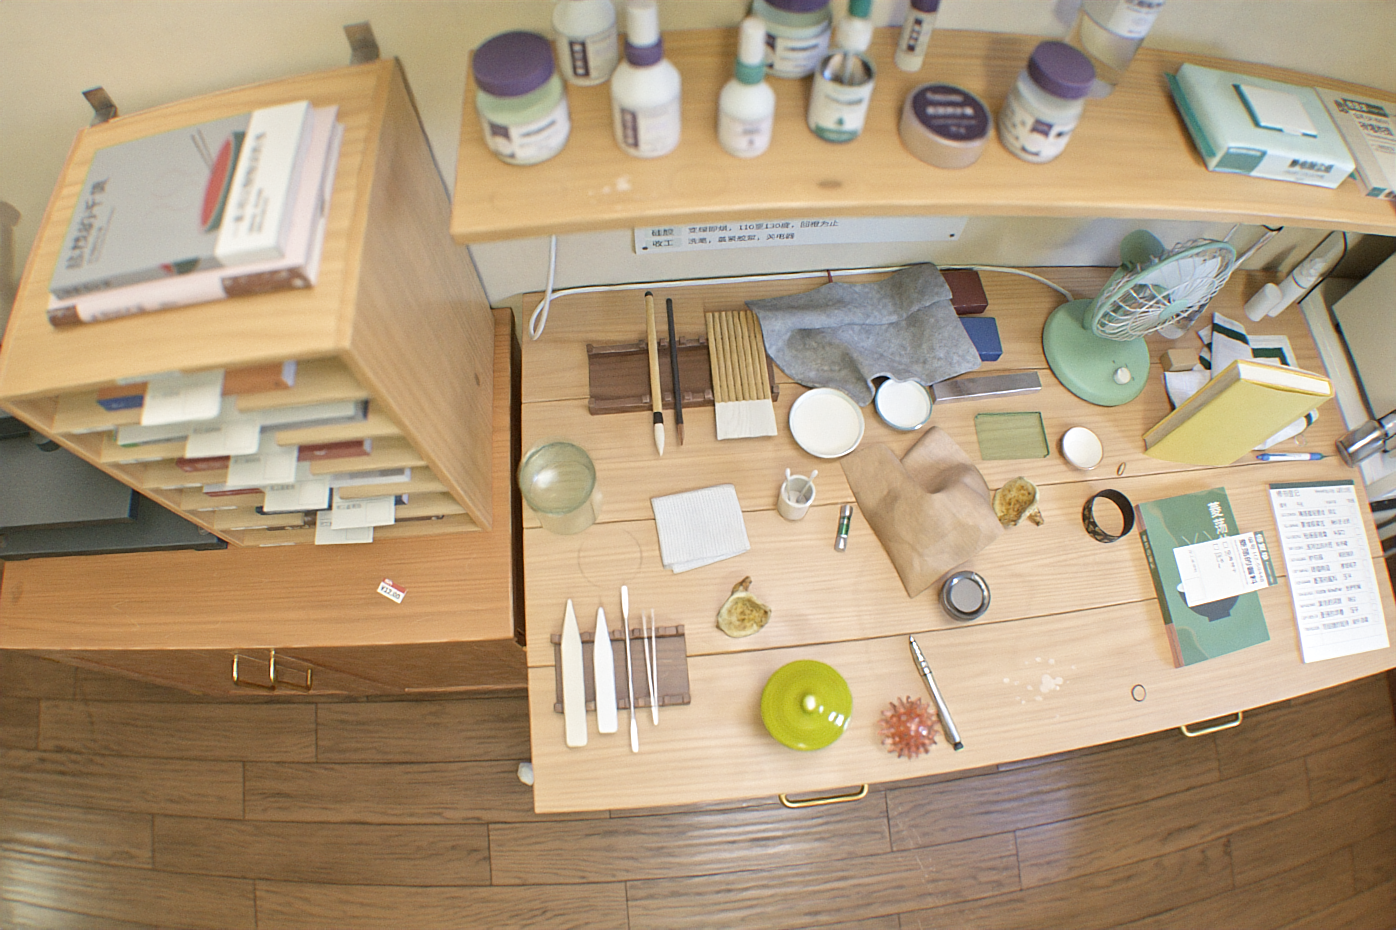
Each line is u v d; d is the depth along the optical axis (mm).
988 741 823
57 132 627
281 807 1472
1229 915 1365
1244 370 744
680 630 841
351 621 902
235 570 922
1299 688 830
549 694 846
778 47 587
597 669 826
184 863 1417
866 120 607
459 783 1502
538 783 811
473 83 624
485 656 1085
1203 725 1521
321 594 913
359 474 779
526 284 1014
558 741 828
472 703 1560
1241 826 1435
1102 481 932
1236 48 654
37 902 1355
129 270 494
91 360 515
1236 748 1499
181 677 1222
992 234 978
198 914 1379
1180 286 761
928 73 630
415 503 864
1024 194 582
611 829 1473
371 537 890
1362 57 636
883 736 828
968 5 631
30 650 892
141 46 564
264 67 622
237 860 1427
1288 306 1034
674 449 947
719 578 892
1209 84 590
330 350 517
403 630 899
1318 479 932
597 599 883
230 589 913
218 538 909
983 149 598
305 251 515
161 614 900
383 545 935
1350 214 593
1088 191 586
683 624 844
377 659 1066
